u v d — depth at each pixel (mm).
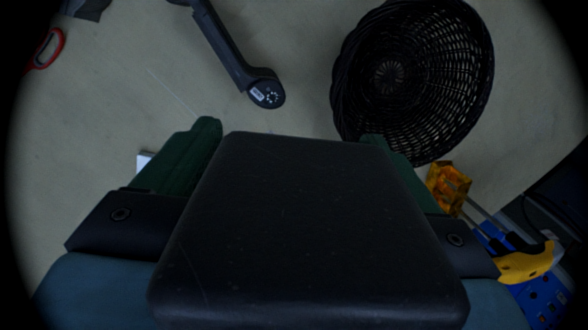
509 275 305
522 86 477
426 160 403
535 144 568
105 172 419
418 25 368
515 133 538
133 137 399
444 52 387
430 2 287
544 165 615
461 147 529
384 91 431
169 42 341
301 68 393
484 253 59
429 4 319
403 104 449
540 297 1110
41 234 455
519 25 409
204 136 113
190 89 380
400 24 369
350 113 422
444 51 386
